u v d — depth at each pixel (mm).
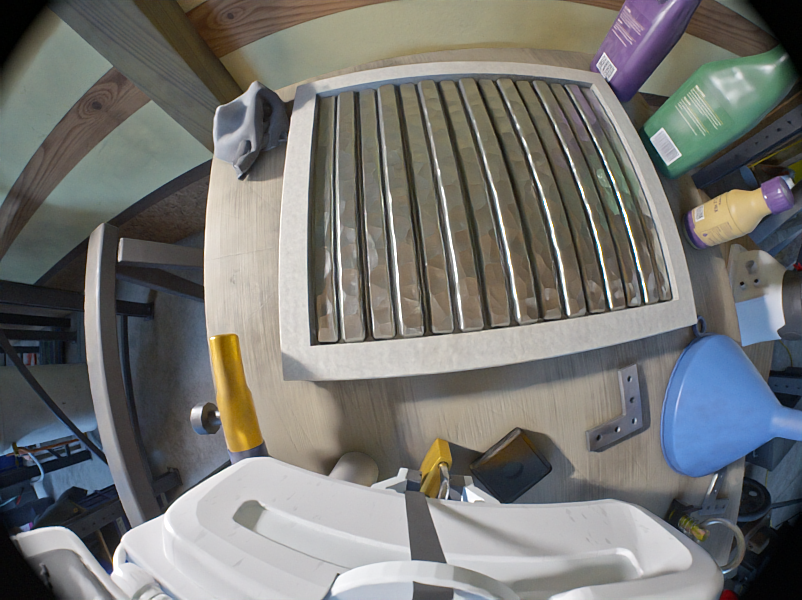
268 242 205
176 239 1140
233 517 58
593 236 166
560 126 179
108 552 450
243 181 220
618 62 161
